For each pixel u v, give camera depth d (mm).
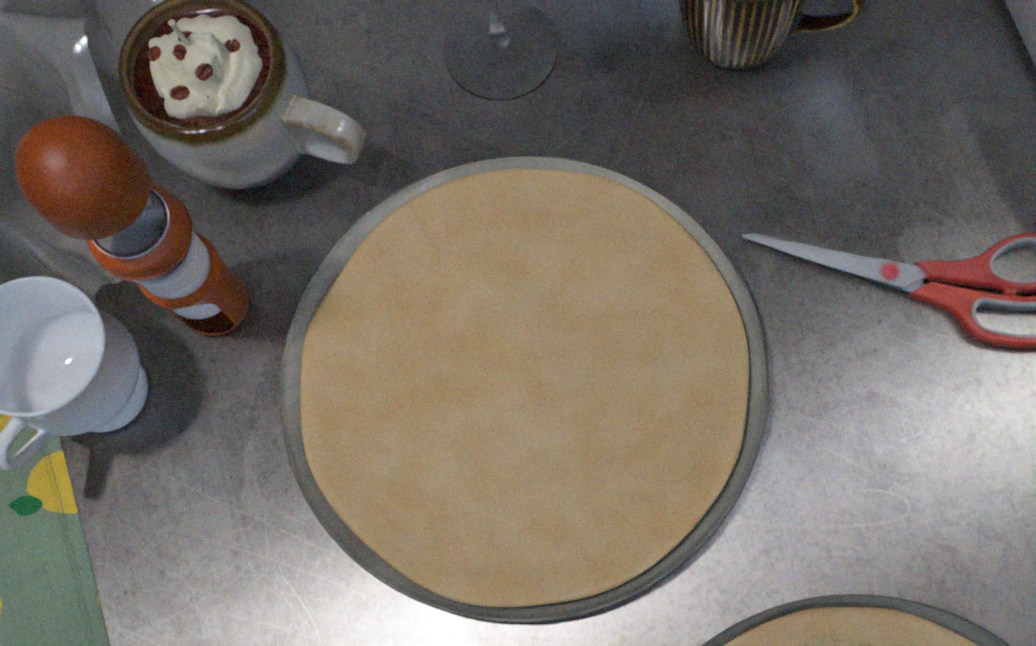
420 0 687
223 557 618
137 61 595
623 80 677
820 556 621
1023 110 675
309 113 595
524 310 638
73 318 604
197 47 573
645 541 609
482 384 630
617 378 631
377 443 622
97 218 477
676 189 663
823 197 663
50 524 621
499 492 618
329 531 611
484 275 643
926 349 645
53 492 624
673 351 634
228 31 589
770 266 654
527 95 675
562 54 680
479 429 625
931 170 667
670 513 613
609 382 631
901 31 685
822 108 674
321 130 594
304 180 663
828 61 680
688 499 614
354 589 615
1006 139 671
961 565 620
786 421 636
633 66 679
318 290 640
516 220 650
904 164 667
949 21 686
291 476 628
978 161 668
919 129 672
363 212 659
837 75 678
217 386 638
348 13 685
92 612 611
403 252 645
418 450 621
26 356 603
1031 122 673
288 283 650
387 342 634
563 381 631
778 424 635
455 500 617
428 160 666
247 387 638
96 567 617
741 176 665
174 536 621
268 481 627
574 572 606
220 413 635
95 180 466
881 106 675
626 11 686
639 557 606
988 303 641
